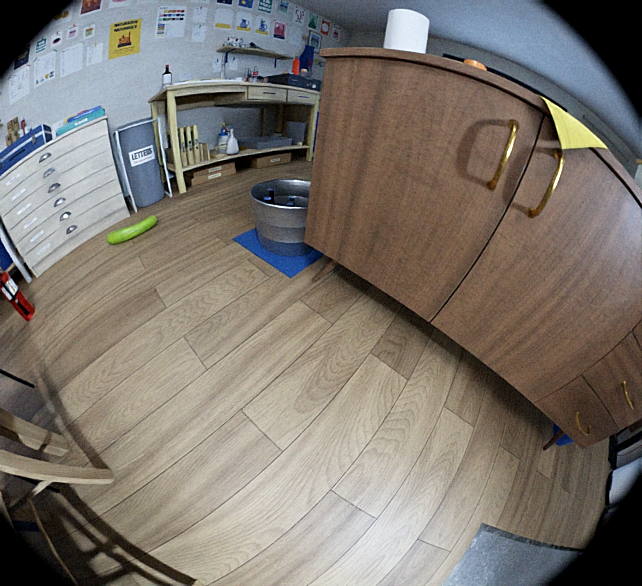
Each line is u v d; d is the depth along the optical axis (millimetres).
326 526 307
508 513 219
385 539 269
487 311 373
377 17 993
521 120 142
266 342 654
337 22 1323
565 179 134
